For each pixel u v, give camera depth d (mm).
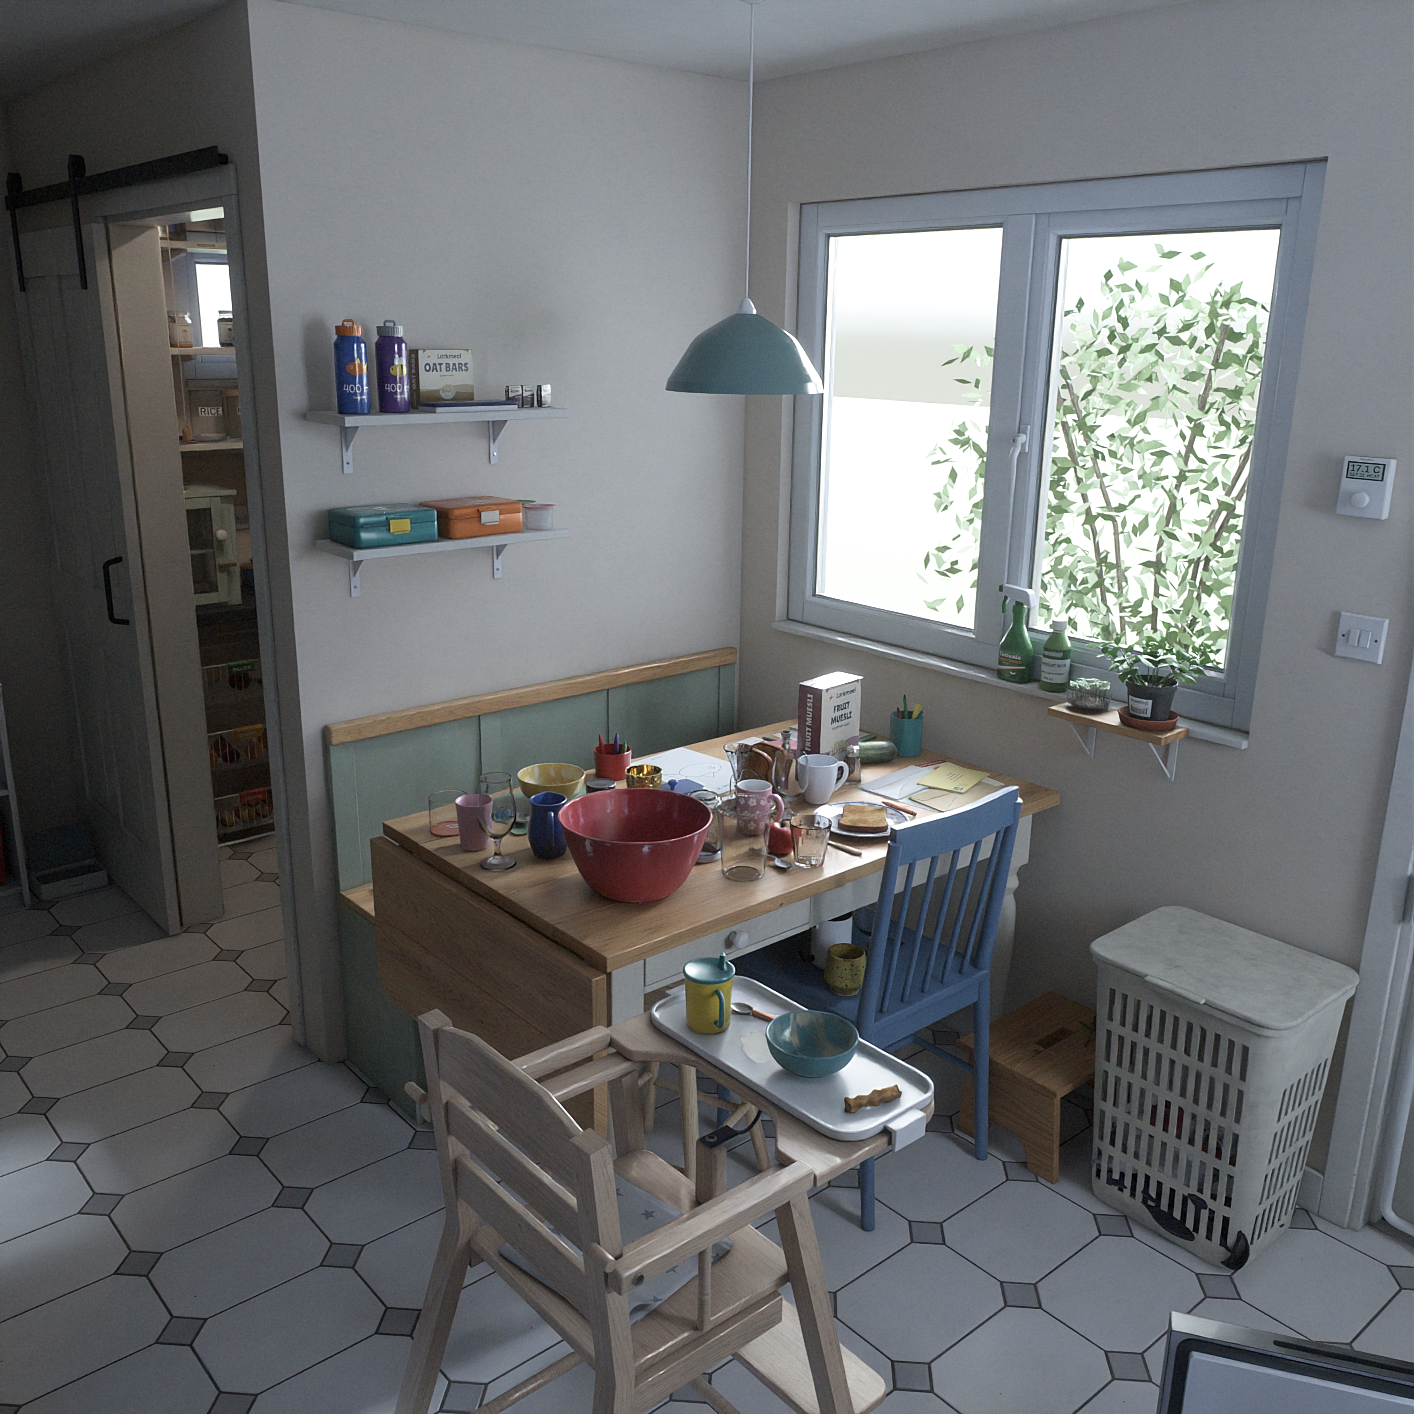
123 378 3504
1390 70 2264
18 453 4102
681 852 2328
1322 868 2602
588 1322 1613
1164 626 2808
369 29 2733
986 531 3140
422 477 3042
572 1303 1534
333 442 2882
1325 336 2422
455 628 3190
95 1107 3043
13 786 3968
